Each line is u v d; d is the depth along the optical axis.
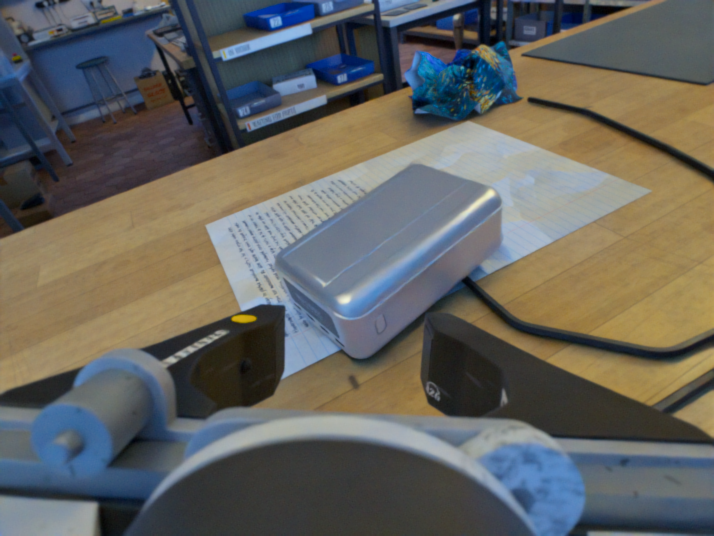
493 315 0.244
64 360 0.284
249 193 0.424
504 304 0.249
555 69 0.532
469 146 0.410
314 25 1.386
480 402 0.113
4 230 2.921
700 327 0.212
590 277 0.252
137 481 0.066
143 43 4.787
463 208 0.237
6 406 0.077
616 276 0.249
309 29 1.383
